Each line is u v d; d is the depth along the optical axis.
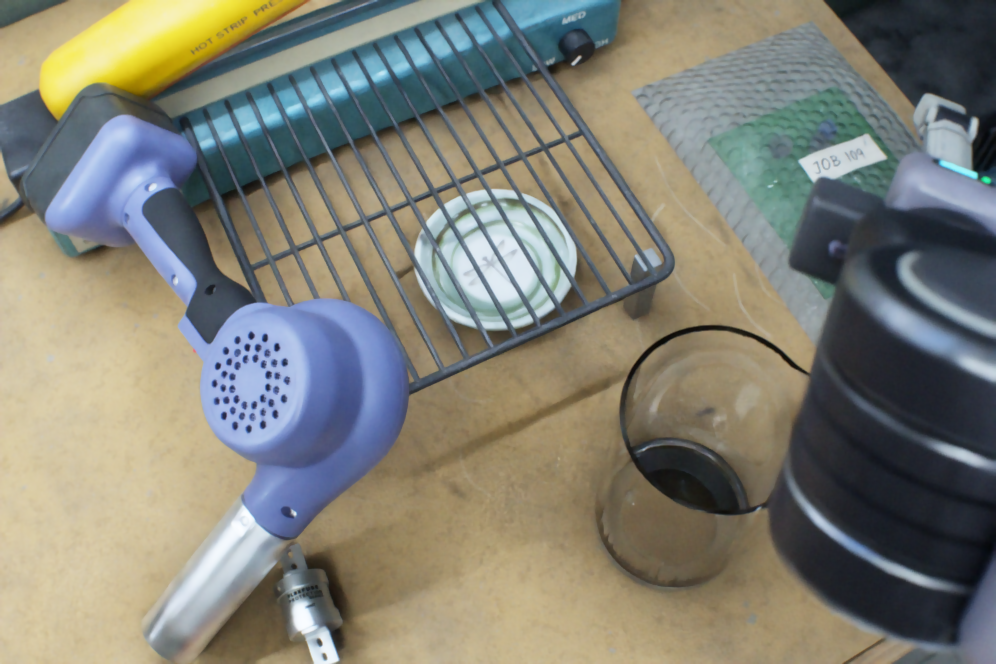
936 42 1.064
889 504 0.172
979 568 0.169
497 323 0.606
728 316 0.637
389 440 0.487
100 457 0.590
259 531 0.494
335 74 0.643
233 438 0.457
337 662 0.541
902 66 1.047
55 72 0.555
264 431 0.450
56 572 0.559
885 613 0.178
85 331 0.627
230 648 0.543
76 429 0.598
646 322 0.634
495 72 0.641
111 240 0.567
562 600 0.558
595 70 0.723
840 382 0.180
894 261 0.187
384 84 0.647
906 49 1.057
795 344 0.629
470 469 0.591
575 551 0.571
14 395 0.607
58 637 0.542
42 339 0.624
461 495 0.584
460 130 0.697
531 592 0.560
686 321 0.635
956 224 0.244
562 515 0.580
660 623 0.553
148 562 0.563
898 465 0.169
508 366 0.620
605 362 0.622
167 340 0.625
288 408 0.446
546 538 0.574
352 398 0.466
